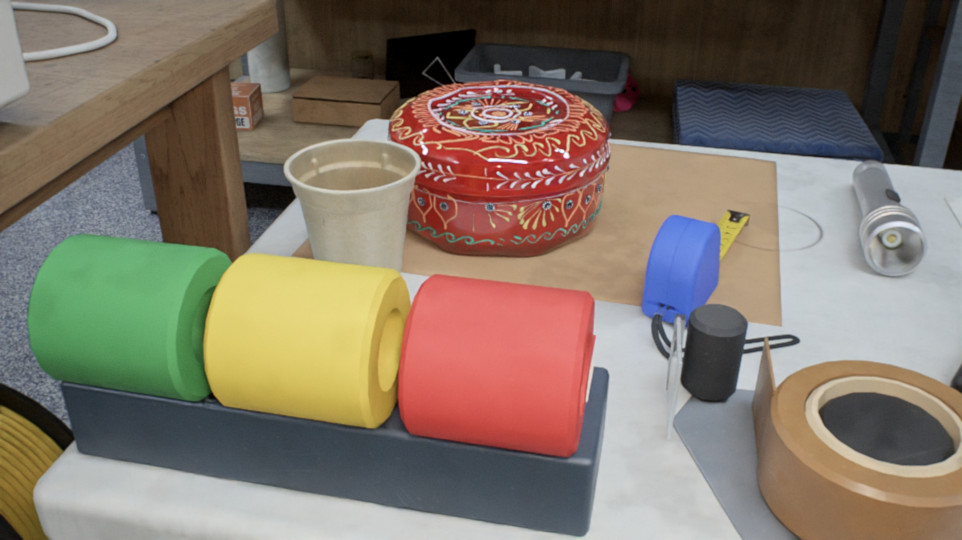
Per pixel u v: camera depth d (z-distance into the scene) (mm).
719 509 466
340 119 2430
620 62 2399
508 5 2686
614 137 2398
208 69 805
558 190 668
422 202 686
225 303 411
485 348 389
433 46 2579
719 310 531
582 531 444
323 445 452
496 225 674
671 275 594
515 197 663
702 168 850
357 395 401
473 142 661
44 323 424
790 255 705
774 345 594
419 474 448
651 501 470
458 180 660
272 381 408
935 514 399
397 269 661
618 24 2646
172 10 870
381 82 2521
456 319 395
